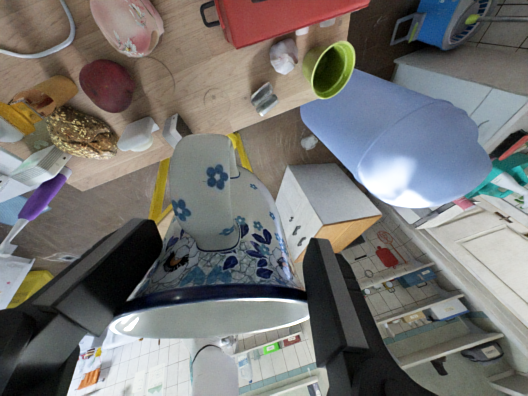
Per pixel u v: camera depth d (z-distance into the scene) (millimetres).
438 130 581
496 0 861
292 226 1741
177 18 276
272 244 84
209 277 58
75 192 1317
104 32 228
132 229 63
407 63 1118
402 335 1790
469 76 879
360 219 1332
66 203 1370
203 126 419
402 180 659
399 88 768
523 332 1377
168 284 57
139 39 240
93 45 274
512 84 770
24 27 244
